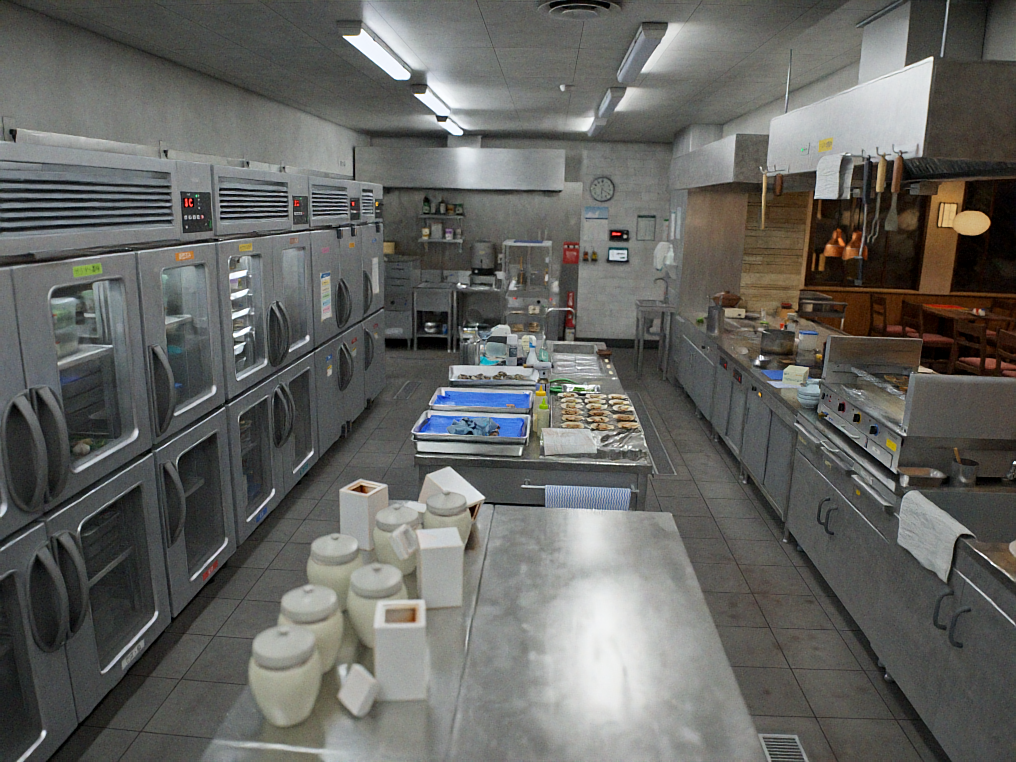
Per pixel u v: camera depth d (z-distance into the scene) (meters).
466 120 7.229
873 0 2.723
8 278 1.909
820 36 3.338
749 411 4.740
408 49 3.919
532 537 2.240
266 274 3.753
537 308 7.421
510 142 9.088
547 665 1.609
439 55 4.068
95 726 2.467
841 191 2.743
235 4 3.023
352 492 2.115
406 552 1.859
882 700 2.699
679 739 1.382
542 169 8.275
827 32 3.256
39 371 2.050
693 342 6.614
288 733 1.374
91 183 2.289
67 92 3.342
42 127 3.184
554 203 9.227
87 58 3.474
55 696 2.143
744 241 7.202
